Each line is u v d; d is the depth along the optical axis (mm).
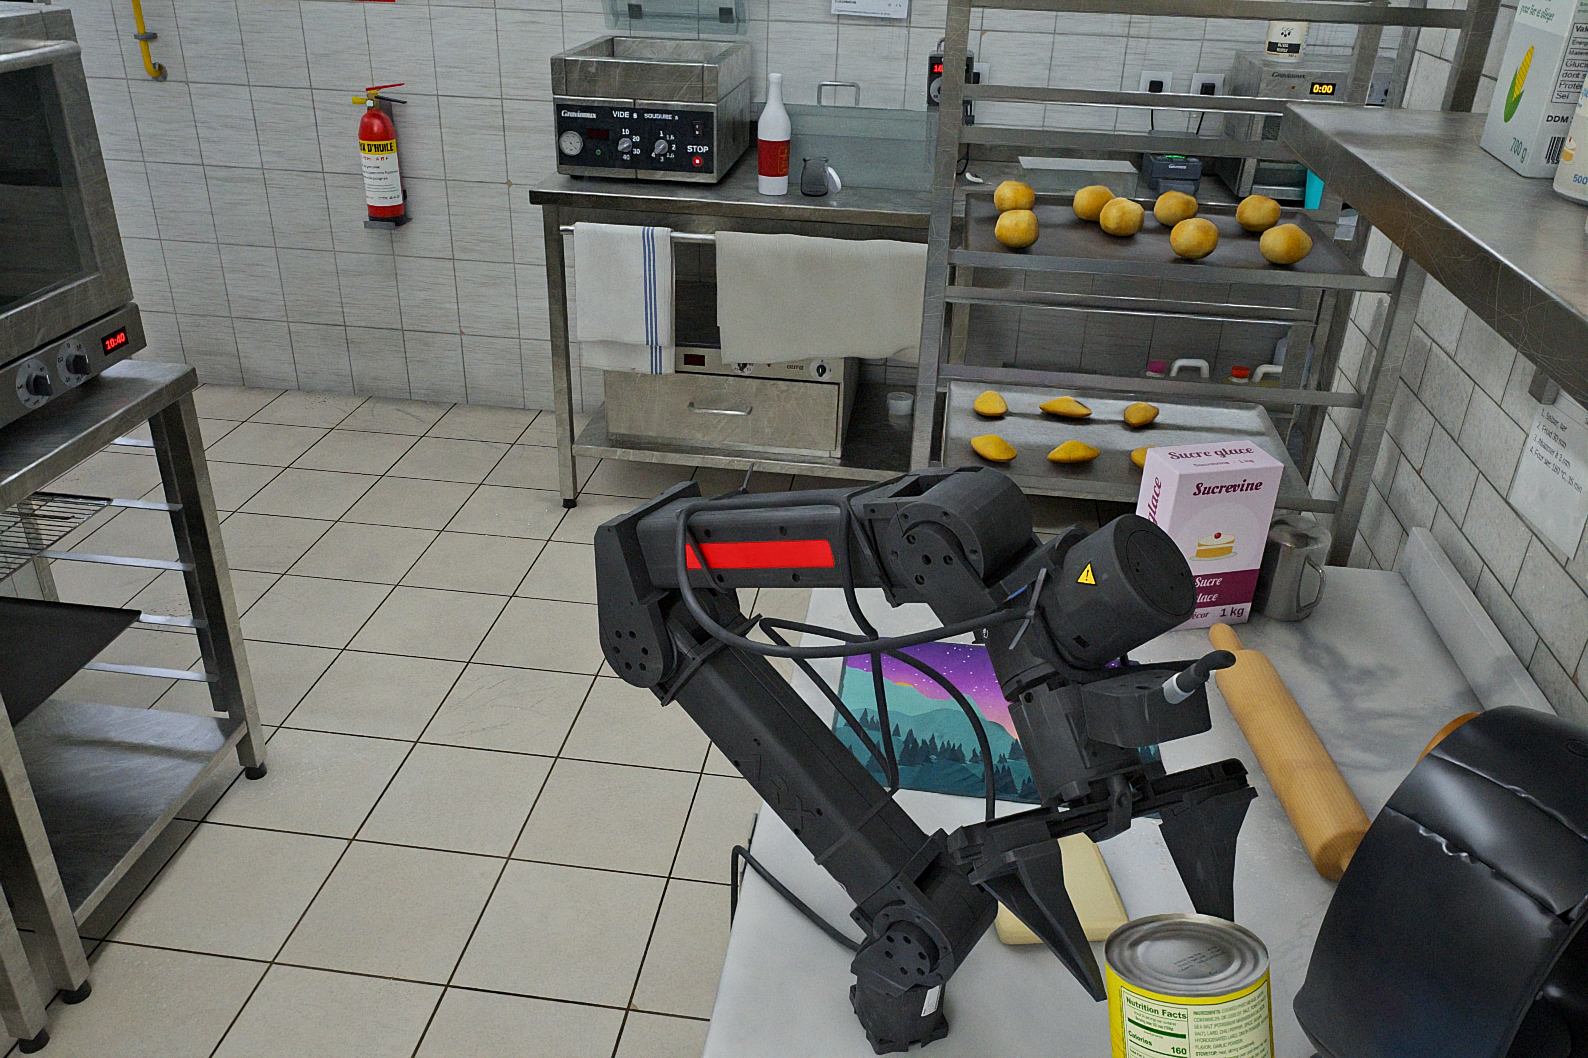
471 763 2522
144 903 2159
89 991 1983
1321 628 1354
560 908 2177
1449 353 1480
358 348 4171
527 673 2810
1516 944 670
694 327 3435
